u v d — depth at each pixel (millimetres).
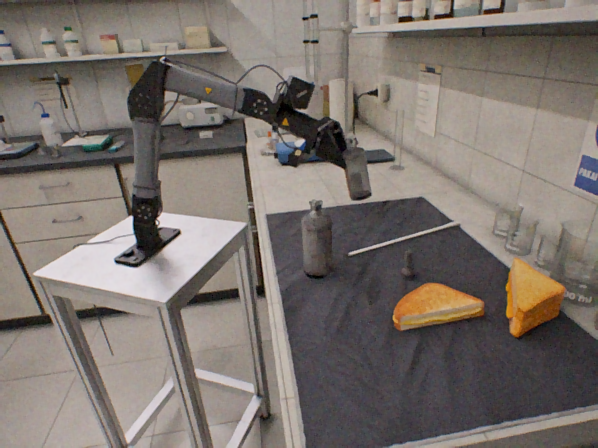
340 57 2207
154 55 1895
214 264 956
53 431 1444
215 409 1494
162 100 870
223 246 986
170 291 818
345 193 1119
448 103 1149
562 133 751
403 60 1421
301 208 1038
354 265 769
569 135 735
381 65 1641
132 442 1255
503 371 515
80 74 2036
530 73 814
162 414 1486
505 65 887
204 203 1792
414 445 430
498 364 526
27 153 1758
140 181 900
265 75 2185
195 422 953
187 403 926
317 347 572
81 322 2010
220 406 1505
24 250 1754
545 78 776
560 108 749
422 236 861
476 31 993
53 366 1741
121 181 1706
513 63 861
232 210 1830
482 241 830
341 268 761
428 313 589
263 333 1864
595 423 441
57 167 1598
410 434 442
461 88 1073
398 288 692
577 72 702
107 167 1650
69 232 1750
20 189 1633
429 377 513
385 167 1313
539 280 609
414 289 687
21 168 1577
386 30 1076
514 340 564
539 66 788
